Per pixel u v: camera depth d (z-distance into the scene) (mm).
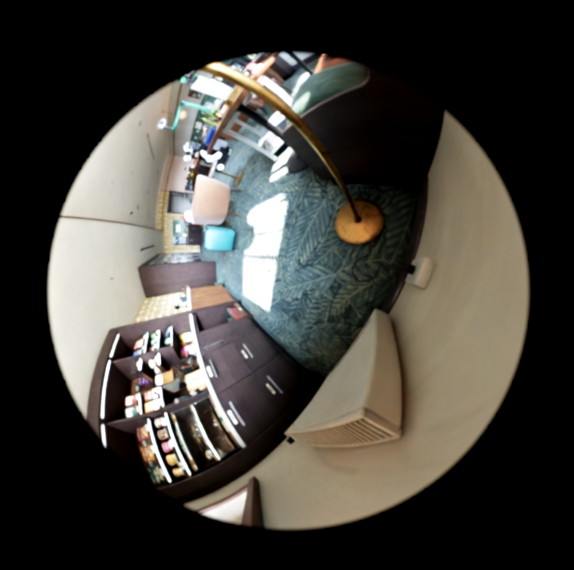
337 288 719
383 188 388
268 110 633
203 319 1510
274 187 944
